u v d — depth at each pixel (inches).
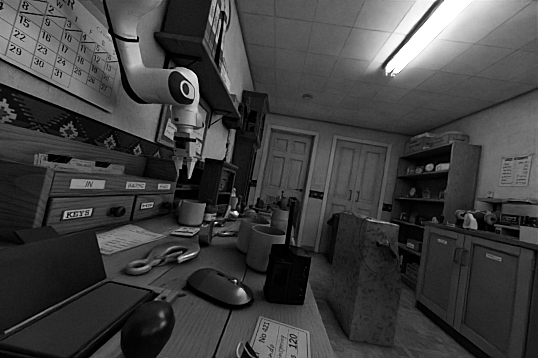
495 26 47.05
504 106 73.20
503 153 70.73
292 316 9.95
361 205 119.81
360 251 49.44
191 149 25.19
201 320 8.53
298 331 8.81
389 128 116.39
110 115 22.29
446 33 51.03
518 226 52.60
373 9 48.25
